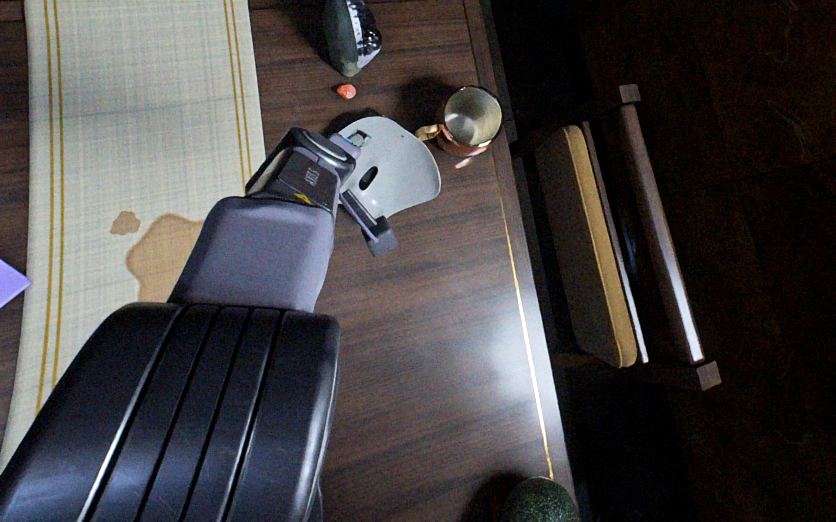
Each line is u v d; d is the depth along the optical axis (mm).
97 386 197
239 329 223
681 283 866
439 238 902
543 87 1862
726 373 1364
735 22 1213
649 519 1595
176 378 204
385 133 879
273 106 886
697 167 1375
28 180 778
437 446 824
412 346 849
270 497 198
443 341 863
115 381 199
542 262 1699
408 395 831
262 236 289
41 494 185
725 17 1238
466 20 1021
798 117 1092
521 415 867
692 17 1334
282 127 881
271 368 214
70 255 766
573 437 1593
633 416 1655
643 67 1534
